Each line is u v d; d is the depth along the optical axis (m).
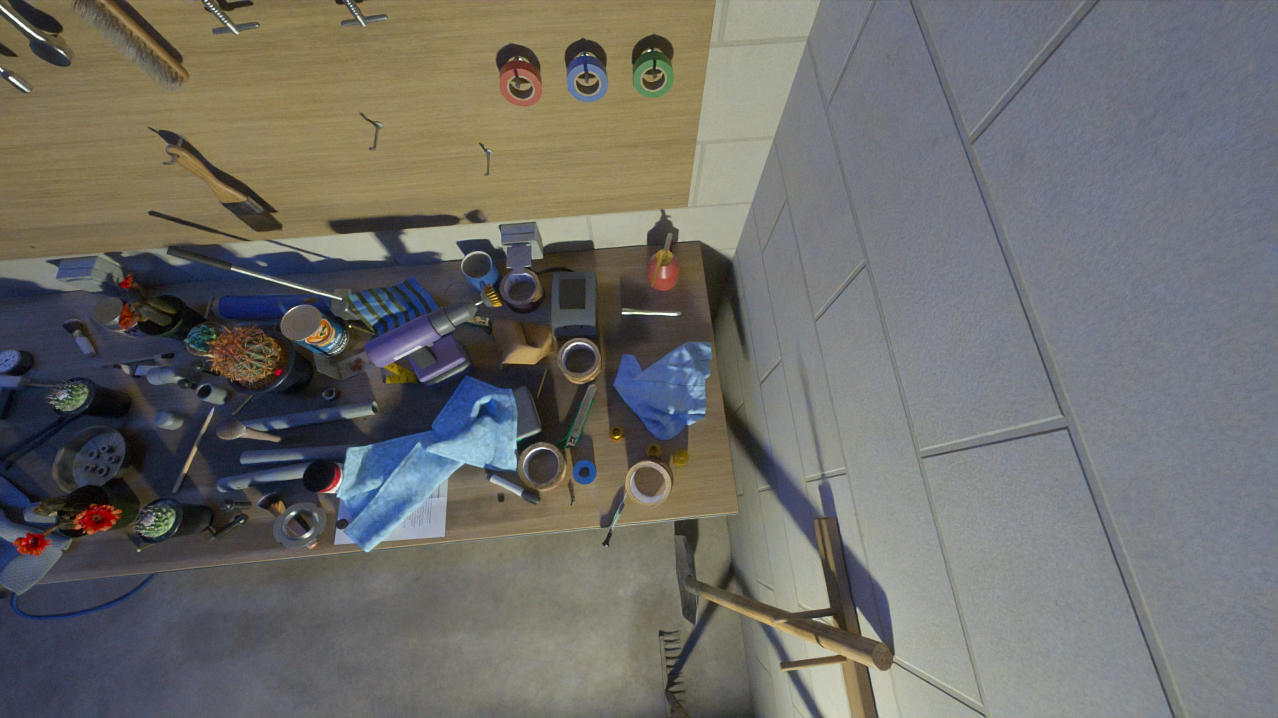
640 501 1.037
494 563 1.872
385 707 1.721
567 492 1.091
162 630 1.790
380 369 1.177
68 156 0.812
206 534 1.056
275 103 0.755
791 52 0.782
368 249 1.190
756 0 0.695
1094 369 0.337
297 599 1.827
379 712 1.716
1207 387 0.272
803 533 0.996
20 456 1.102
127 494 1.060
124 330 1.151
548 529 1.066
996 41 0.396
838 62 0.667
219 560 1.040
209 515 1.055
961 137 0.445
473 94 0.774
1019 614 0.427
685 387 1.151
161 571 1.034
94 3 0.564
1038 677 0.412
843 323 0.724
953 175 0.460
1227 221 0.256
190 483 1.089
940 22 0.460
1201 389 0.275
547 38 0.697
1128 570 0.326
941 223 0.484
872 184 0.607
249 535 1.056
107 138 0.786
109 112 0.741
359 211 1.019
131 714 1.708
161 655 1.765
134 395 1.151
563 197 1.040
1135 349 0.309
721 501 1.088
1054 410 0.372
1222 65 0.252
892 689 0.673
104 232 1.003
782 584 1.191
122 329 1.146
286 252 1.168
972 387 0.460
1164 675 0.309
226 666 1.756
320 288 1.243
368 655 1.771
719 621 1.817
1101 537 0.343
